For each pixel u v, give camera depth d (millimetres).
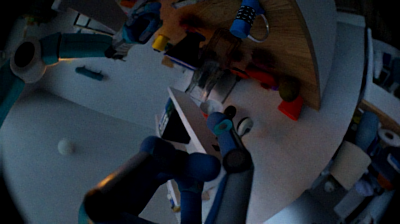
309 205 1680
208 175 56
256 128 623
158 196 1104
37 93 607
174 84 2176
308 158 331
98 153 1083
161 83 2087
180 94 1303
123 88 1816
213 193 705
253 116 663
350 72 193
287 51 180
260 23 152
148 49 1702
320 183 2234
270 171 467
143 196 60
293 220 1158
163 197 1126
